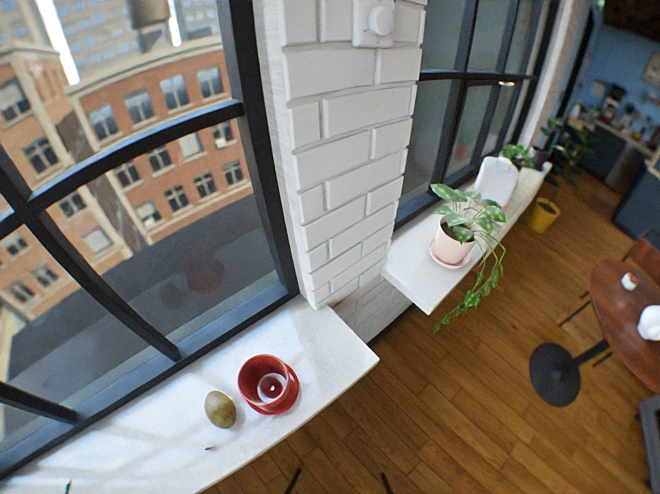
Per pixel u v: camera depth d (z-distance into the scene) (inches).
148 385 20.42
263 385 21.87
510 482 33.48
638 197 72.15
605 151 108.65
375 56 13.92
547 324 57.78
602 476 28.31
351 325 39.30
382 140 18.94
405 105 18.10
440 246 31.31
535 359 50.93
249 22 10.34
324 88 12.99
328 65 12.16
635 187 72.99
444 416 45.01
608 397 40.60
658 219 66.45
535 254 75.93
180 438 17.92
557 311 60.27
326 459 40.03
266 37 10.56
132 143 10.55
